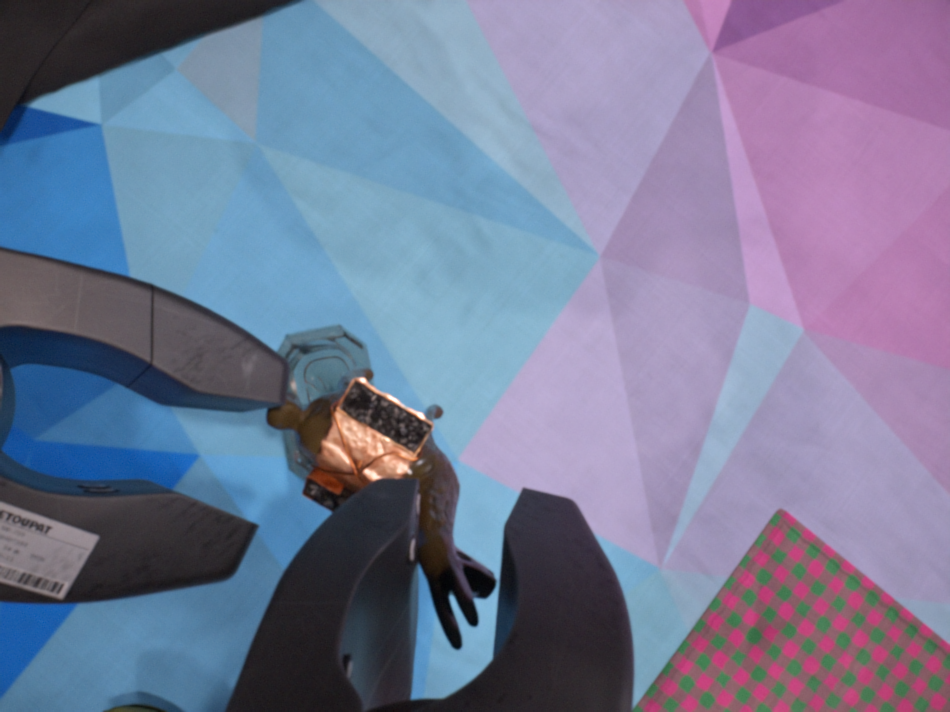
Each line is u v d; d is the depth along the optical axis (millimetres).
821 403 383
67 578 135
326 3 385
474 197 381
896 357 389
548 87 389
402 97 383
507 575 147
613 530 369
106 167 369
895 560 378
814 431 381
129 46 363
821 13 405
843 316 389
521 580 132
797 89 399
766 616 369
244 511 357
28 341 156
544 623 121
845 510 379
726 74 397
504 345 374
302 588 127
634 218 386
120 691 345
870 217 395
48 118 369
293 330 367
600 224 384
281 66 380
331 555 137
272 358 175
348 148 378
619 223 385
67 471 353
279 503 359
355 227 375
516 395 372
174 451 358
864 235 394
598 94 391
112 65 366
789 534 374
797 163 395
